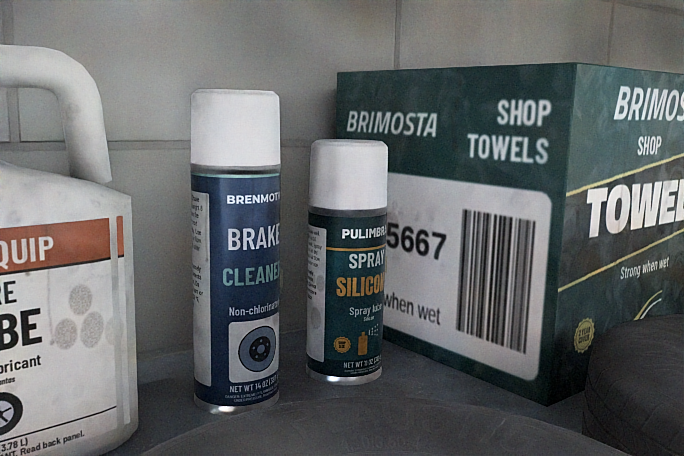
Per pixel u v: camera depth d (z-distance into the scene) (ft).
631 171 1.770
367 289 1.762
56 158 1.879
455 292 1.889
